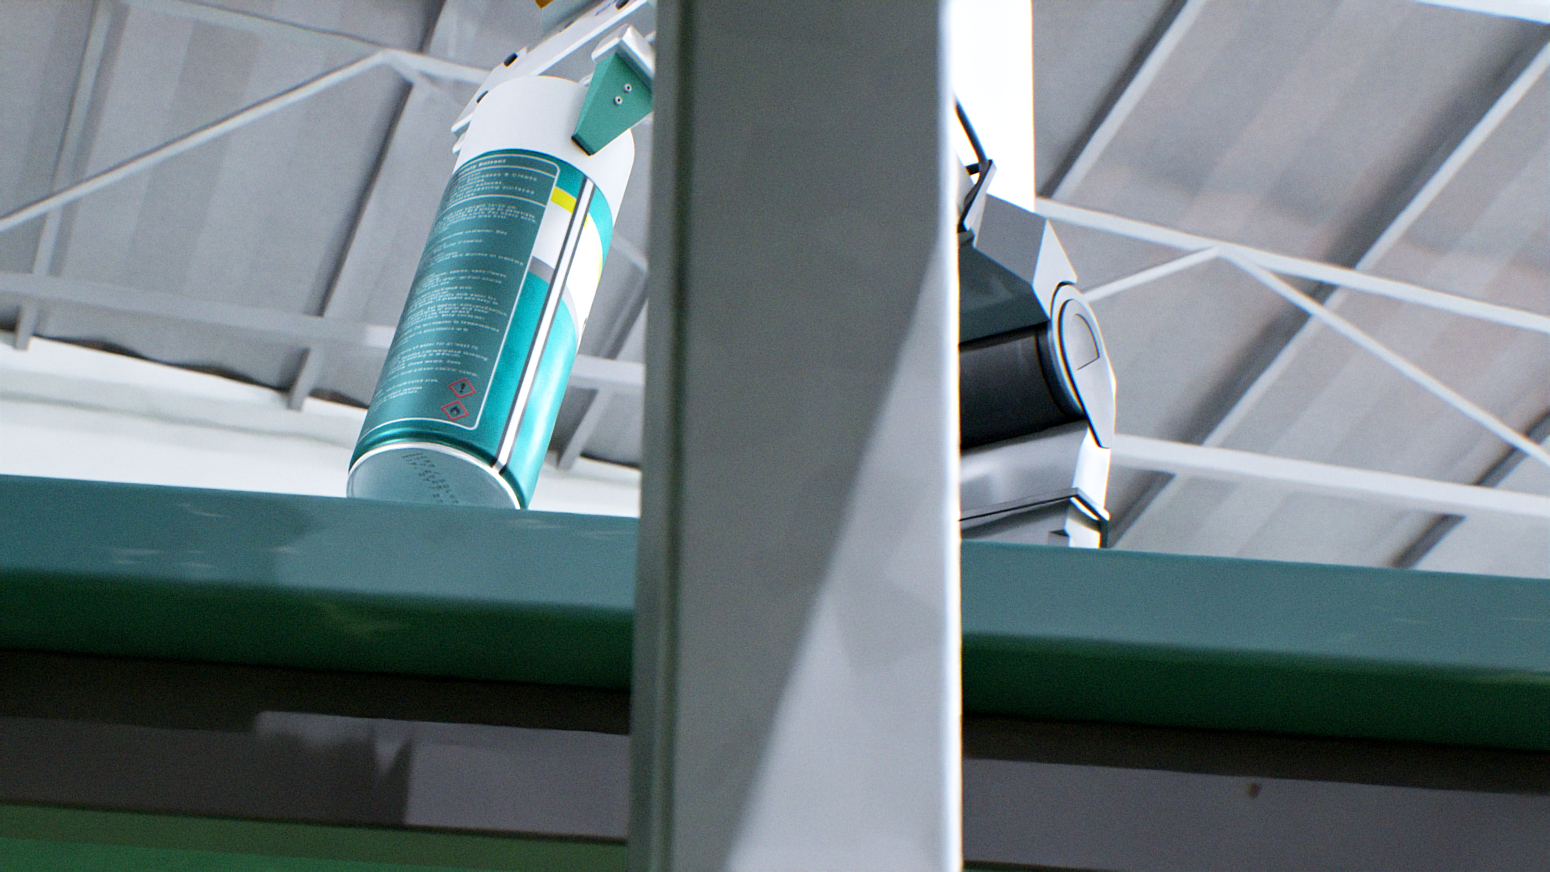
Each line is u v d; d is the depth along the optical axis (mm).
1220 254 14806
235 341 16808
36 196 15948
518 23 14385
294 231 15912
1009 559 905
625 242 14279
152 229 16061
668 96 568
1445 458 16310
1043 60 14168
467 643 910
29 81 15195
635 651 558
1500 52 13739
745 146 553
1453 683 902
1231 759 927
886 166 553
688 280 544
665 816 510
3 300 13709
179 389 16979
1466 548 16943
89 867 1053
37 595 898
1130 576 904
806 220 548
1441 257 14920
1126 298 15491
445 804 913
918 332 542
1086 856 915
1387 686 905
